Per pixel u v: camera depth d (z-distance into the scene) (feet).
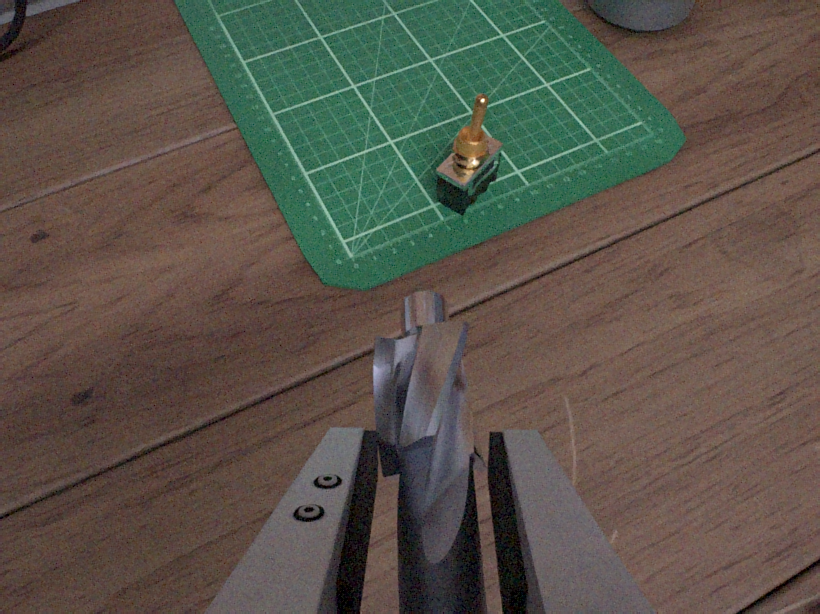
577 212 1.128
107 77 1.307
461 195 1.062
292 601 0.207
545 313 1.027
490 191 1.143
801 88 1.286
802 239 1.099
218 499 0.882
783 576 0.830
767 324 1.016
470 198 1.098
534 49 1.333
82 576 0.831
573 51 1.330
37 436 0.927
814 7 1.418
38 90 1.289
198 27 1.373
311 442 0.922
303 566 0.225
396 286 1.053
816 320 1.019
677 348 0.995
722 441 0.921
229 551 0.848
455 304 1.036
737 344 0.998
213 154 1.199
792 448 0.915
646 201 1.141
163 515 0.871
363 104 1.253
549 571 0.223
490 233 1.097
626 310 1.029
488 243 1.096
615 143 1.200
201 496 0.884
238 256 1.084
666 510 0.873
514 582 0.243
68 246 1.095
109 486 0.890
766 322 1.018
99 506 0.877
